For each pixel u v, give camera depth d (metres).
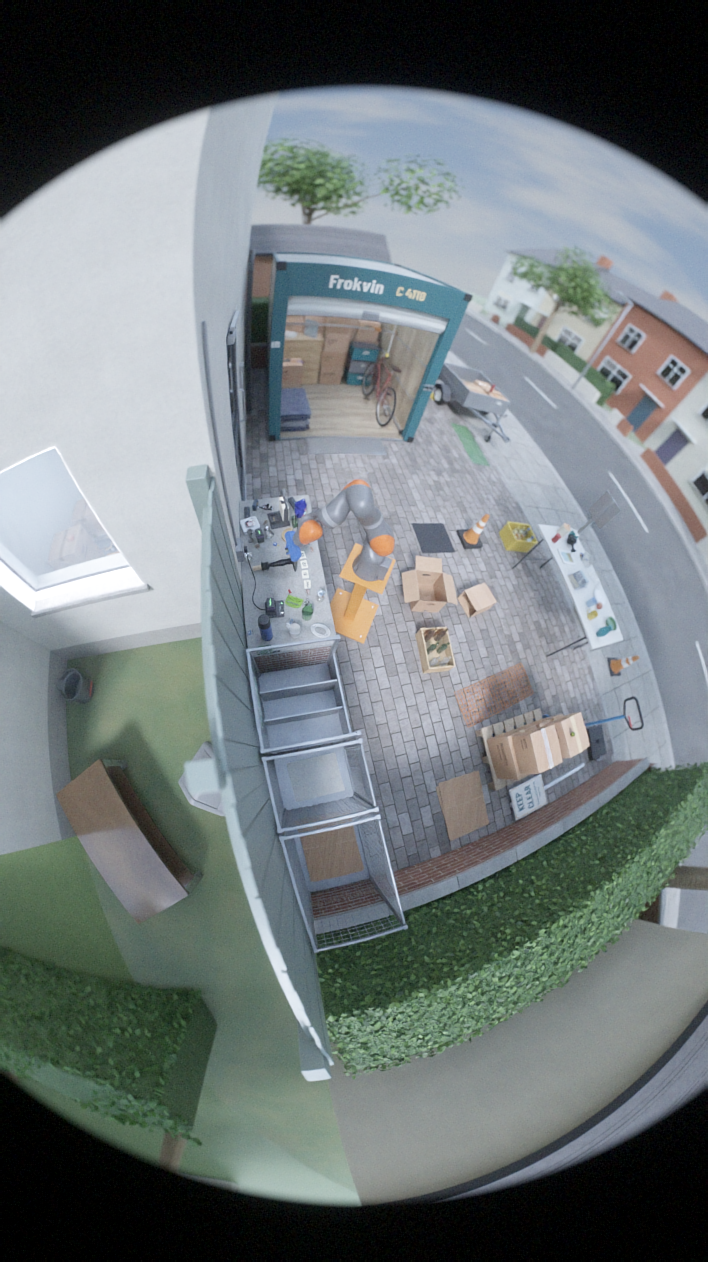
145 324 0.471
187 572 1.778
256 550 2.203
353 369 4.315
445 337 2.579
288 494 3.437
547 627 3.558
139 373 0.622
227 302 1.019
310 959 1.137
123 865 1.545
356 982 1.089
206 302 0.603
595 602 2.785
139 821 1.914
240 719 1.275
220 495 1.315
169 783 2.220
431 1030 0.807
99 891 1.660
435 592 3.314
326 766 2.274
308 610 2.104
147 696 2.412
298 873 1.739
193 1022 1.089
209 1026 1.214
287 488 3.468
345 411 4.245
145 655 2.522
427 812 2.577
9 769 1.217
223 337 1.094
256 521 2.246
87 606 1.705
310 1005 0.672
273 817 1.603
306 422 3.759
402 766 2.681
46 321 0.251
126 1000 1.028
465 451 4.497
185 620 2.337
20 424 0.500
